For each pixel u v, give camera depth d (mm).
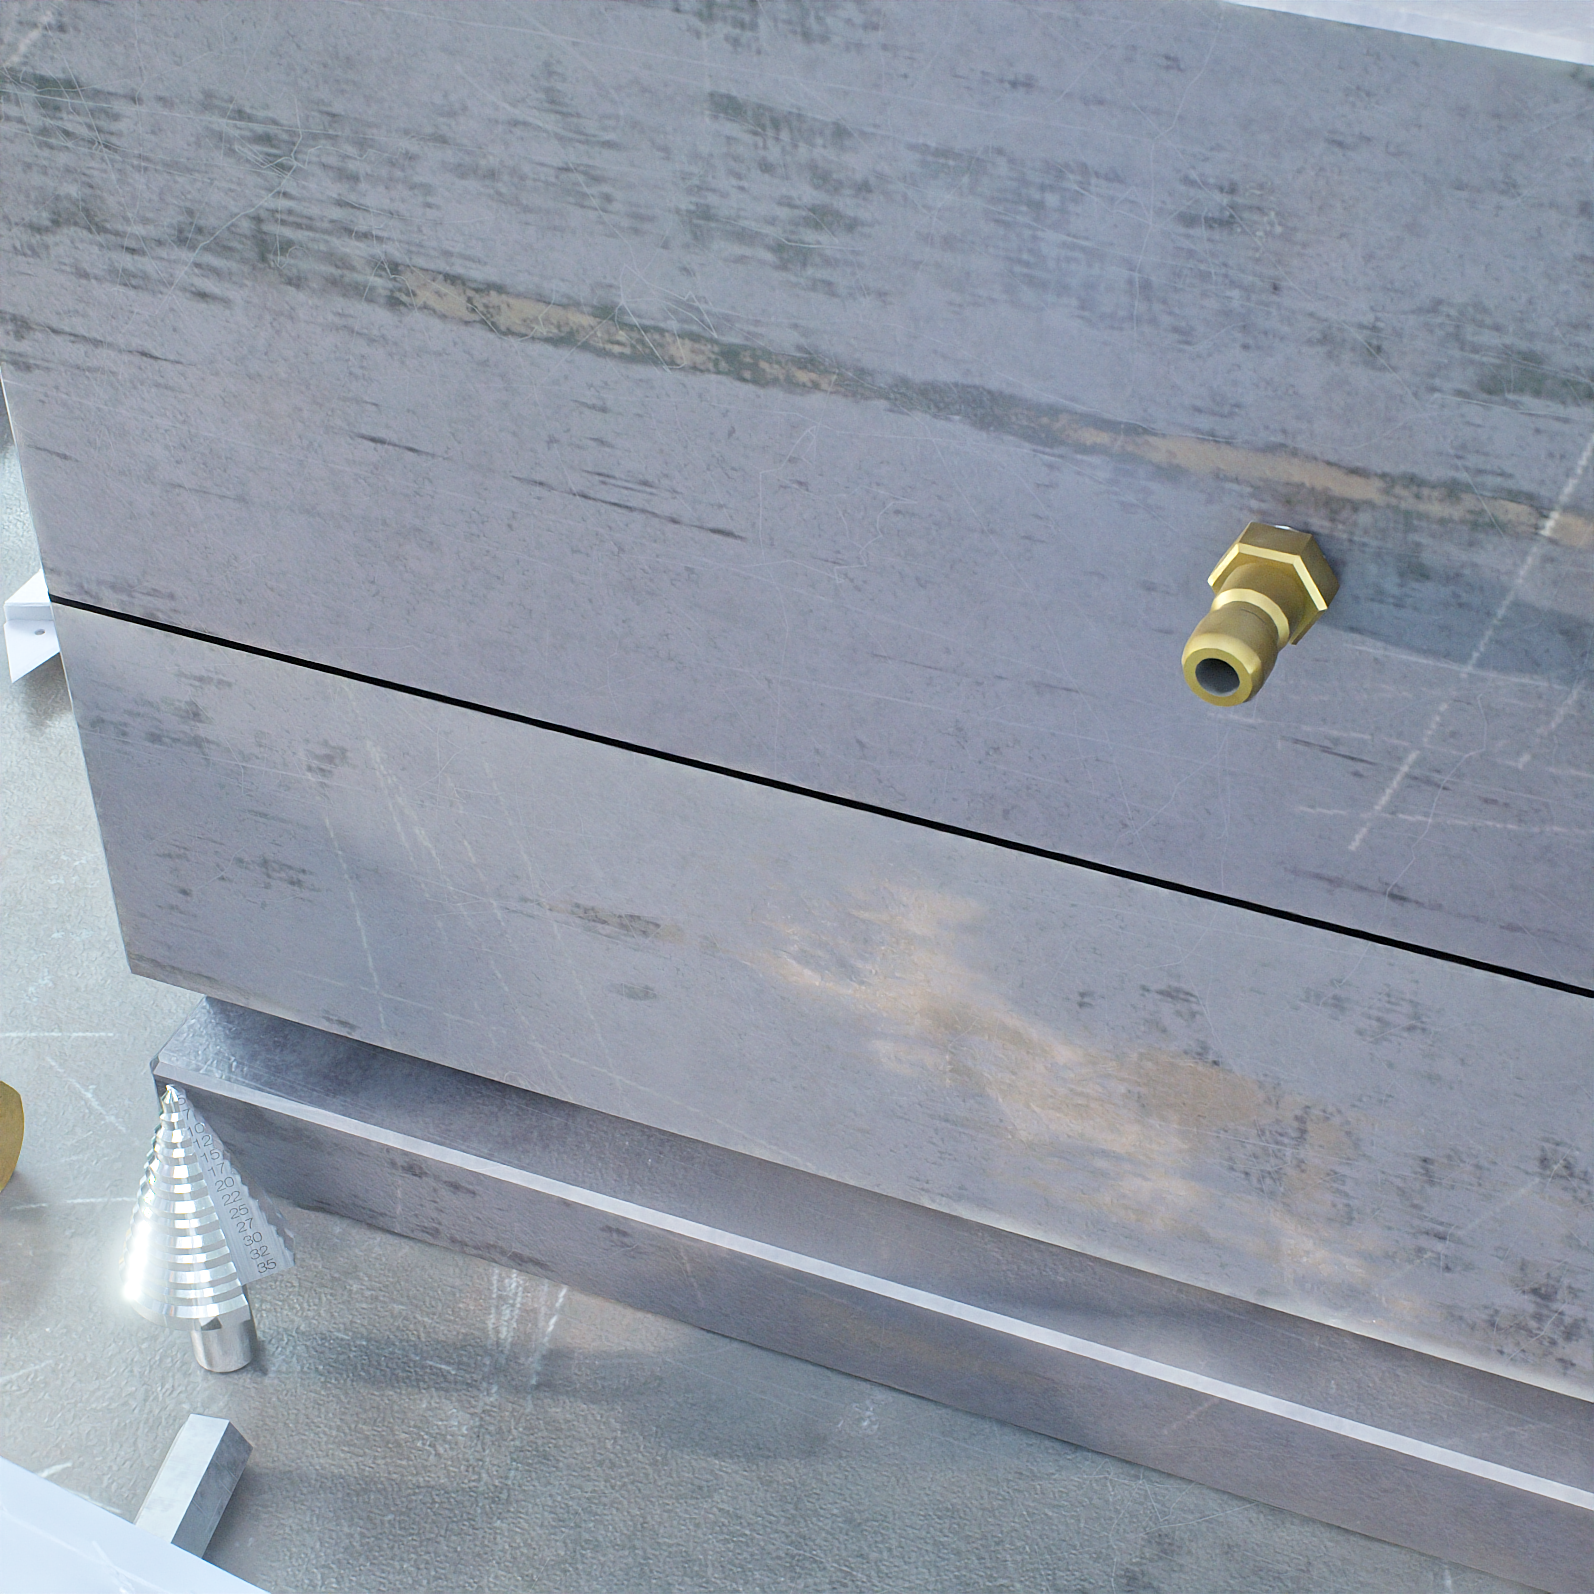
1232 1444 752
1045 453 624
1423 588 609
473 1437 784
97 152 672
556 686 704
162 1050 829
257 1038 831
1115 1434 765
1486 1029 659
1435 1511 739
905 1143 739
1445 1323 707
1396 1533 748
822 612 666
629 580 680
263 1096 818
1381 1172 690
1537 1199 678
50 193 683
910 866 694
